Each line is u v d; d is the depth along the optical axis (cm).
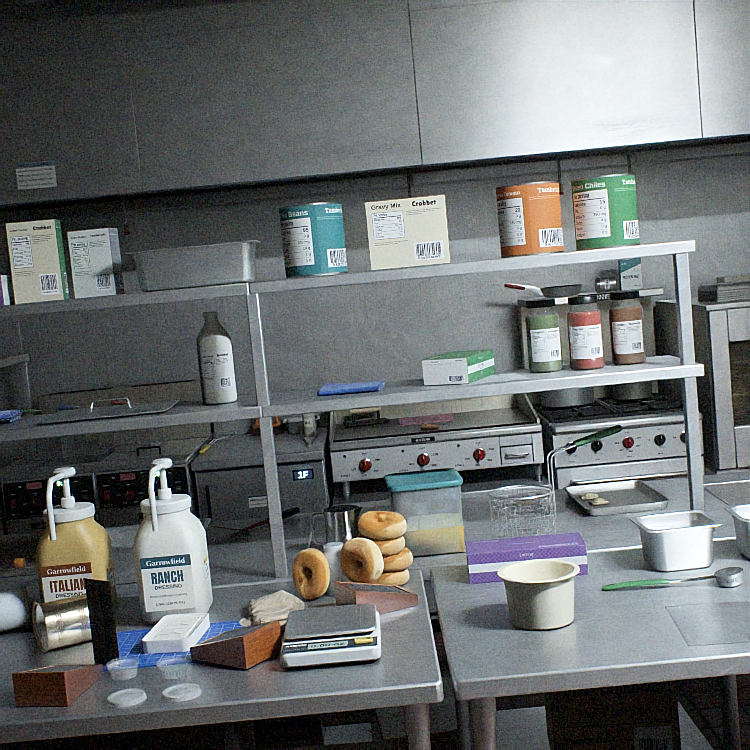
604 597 234.5
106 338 557.7
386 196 551.9
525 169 534.1
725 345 465.5
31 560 318.4
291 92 424.8
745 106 426.3
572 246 554.8
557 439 474.3
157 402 293.5
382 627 228.6
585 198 275.4
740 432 469.0
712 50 424.3
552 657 202.3
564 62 424.4
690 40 423.9
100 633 220.2
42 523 475.4
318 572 250.0
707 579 240.3
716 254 555.6
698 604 224.1
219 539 323.1
